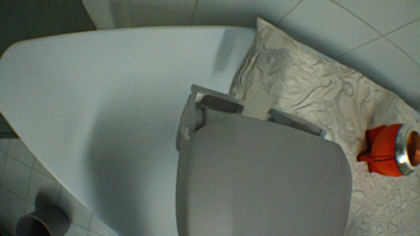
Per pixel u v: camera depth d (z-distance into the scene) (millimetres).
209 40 345
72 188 283
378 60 522
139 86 318
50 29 585
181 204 85
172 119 321
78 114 297
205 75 337
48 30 576
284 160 90
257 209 81
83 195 285
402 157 274
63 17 633
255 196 82
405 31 375
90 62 308
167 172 312
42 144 281
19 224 776
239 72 346
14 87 279
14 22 408
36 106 285
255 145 89
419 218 402
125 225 291
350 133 375
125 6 686
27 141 276
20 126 276
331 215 89
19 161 1017
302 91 364
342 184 96
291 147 94
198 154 87
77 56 305
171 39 334
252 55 354
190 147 90
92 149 296
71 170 286
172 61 331
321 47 583
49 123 287
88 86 304
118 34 320
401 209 389
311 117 362
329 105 371
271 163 88
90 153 295
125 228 291
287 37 370
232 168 84
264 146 90
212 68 340
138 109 314
